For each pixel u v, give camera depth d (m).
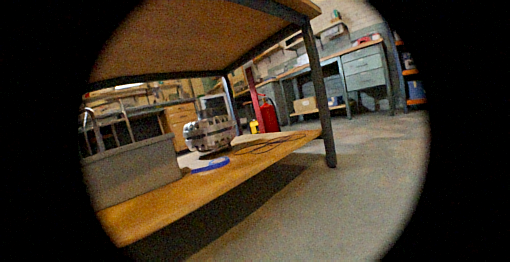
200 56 0.868
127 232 0.268
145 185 0.476
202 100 2.713
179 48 0.706
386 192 0.487
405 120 1.239
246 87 3.140
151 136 2.657
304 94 2.878
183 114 2.397
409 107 1.721
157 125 2.728
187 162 0.790
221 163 0.575
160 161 0.505
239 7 0.521
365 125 1.447
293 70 2.238
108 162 0.411
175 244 0.495
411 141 0.800
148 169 0.482
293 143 0.657
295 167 0.916
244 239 0.465
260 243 0.435
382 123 1.355
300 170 0.859
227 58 1.011
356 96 2.168
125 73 0.765
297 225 0.471
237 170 0.496
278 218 0.526
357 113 2.224
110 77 0.735
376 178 0.586
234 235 0.492
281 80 2.473
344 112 2.446
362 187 0.561
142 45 0.575
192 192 0.408
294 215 0.521
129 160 0.448
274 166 1.011
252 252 0.409
